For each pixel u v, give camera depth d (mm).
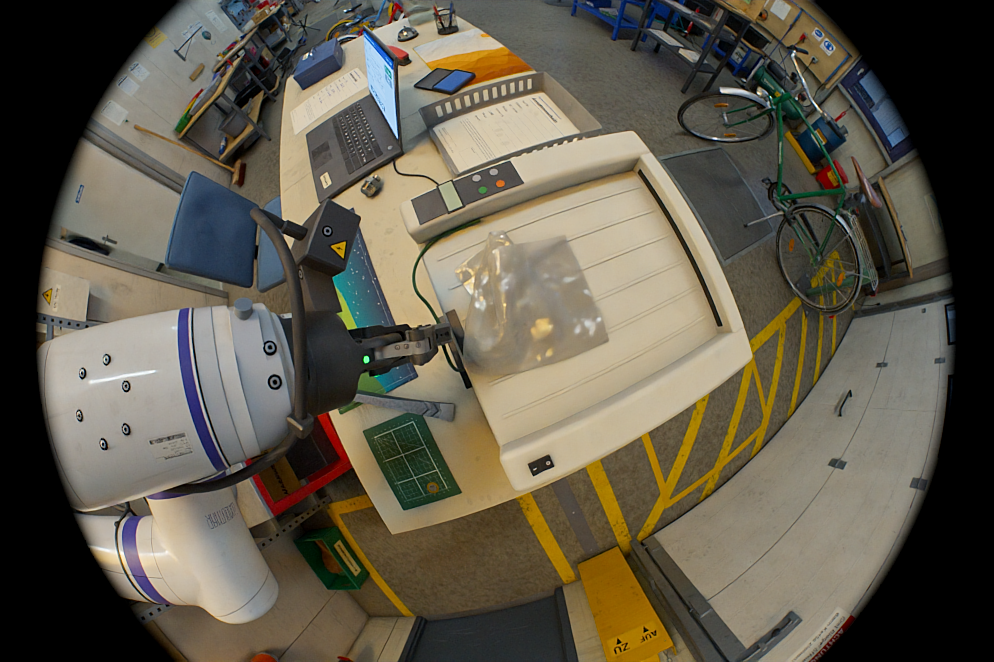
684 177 1266
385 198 510
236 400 90
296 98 595
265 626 441
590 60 1405
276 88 1516
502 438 292
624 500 1120
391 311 484
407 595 1110
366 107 531
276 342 115
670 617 537
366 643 807
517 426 293
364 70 580
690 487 1097
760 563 461
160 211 861
